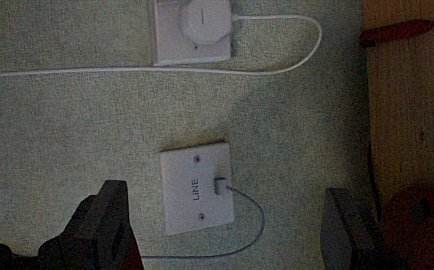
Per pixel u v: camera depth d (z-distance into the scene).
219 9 0.458
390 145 0.506
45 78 0.455
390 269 0.101
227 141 0.532
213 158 0.514
